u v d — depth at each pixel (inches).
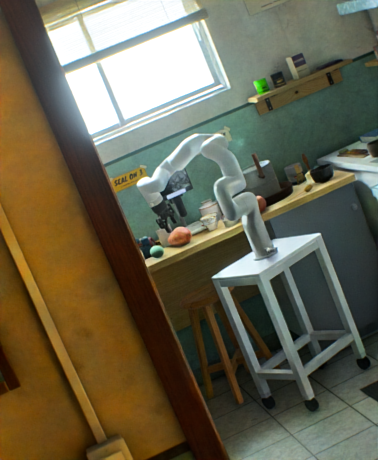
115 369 71.88
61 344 70.36
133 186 214.92
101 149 212.59
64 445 71.69
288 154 221.50
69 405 71.45
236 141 218.65
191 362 222.04
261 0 216.24
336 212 203.95
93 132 216.08
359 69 222.86
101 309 71.18
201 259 218.71
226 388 215.17
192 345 221.65
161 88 217.04
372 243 206.40
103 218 70.01
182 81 217.85
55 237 69.91
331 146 223.43
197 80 218.53
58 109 68.50
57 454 71.66
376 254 206.87
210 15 214.35
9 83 68.05
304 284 204.19
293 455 171.08
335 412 181.19
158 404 72.86
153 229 216.89
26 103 68.45
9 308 69.77
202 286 219.44
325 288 205.27
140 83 215.95
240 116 218.22
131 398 72.37
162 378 72.21
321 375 200.93
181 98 217.75
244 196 186.15
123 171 214.10
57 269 70.19
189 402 72.85
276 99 218.90
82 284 70.69
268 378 190.44
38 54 67.79
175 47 216.69
